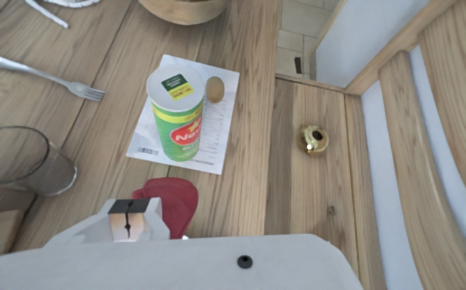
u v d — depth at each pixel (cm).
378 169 81.3
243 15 61.9
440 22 64.9
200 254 9.5
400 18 85.4
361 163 83.9
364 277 68.7
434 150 63.1
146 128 44.8
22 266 9.0
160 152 43.4
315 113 89.5
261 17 62.7
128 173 41.0
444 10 65.1
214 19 59.5
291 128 85.0
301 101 90.7
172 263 9.0
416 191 60.2
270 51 58.3
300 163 79.9
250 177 44.3
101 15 54.0
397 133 69.6
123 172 40.9
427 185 57.8
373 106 90.0
